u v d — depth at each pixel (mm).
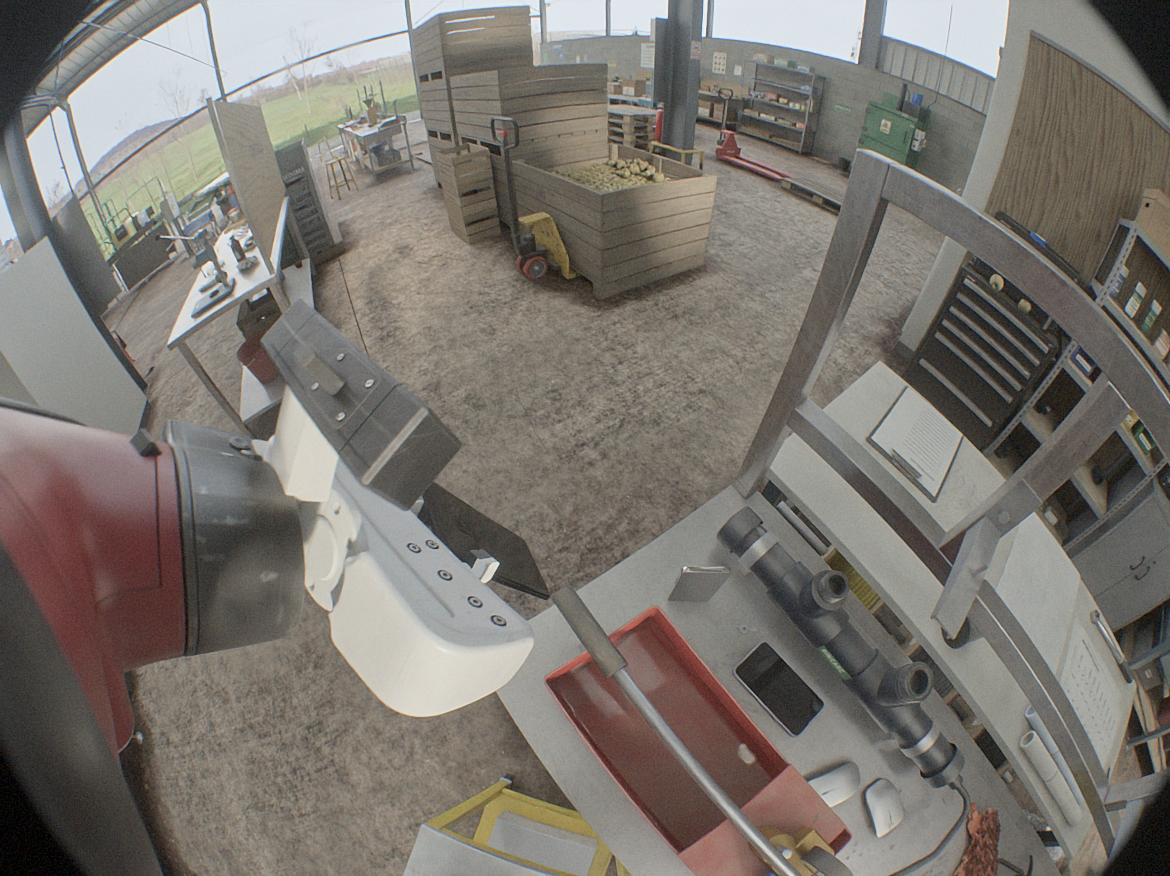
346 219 4213
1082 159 575
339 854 792
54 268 862
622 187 2526
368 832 883
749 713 519
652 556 691
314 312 147
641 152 2797
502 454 1912
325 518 173
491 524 342
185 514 85
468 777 1075
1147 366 103
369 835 875
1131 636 684
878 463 485
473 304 2688
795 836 297
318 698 1191
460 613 169
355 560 150
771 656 564
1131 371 119
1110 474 1042
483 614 178
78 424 64
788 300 2727
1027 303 1161
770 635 594
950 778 309
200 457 104
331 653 1314
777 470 768
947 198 230
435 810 983
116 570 55
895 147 4537
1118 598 812
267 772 943
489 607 186
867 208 311
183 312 1392
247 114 1324
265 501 119
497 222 3288
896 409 862
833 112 5583
